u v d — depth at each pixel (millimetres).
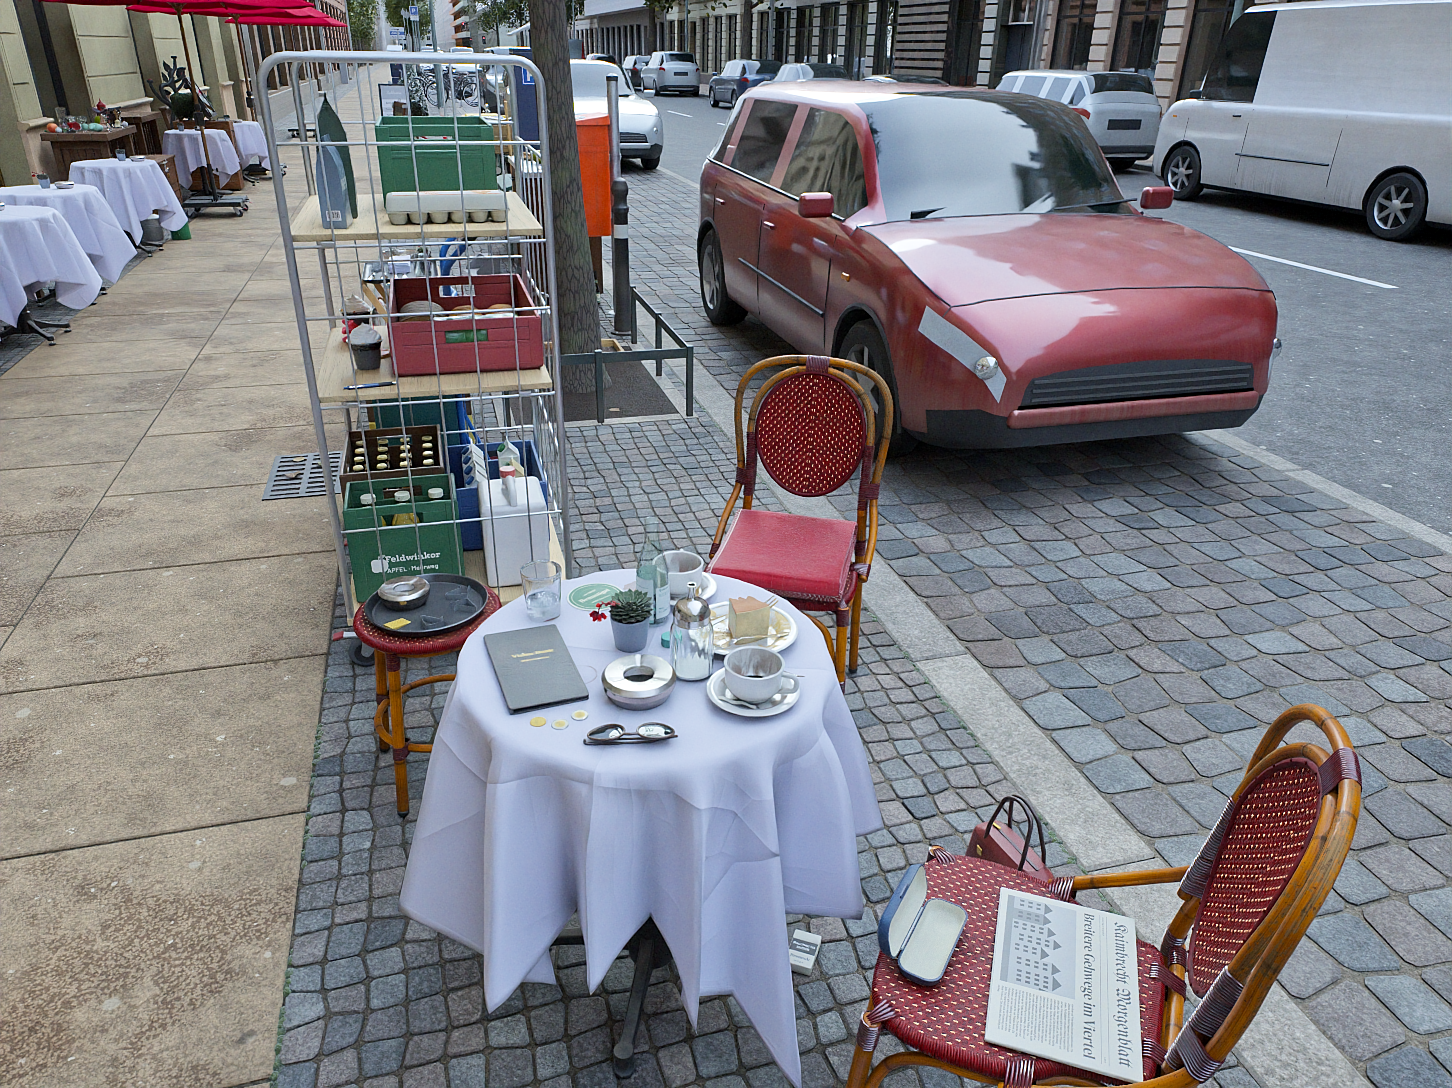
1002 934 1503
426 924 1755
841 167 4781
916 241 4236
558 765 1422
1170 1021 1397
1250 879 1275
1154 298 4001
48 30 10099
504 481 3026
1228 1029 1117
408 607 2336
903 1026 1366
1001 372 3787
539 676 1596
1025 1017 1373
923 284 3951
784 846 1661
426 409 3537
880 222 4515
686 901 1492
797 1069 1611
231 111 18374
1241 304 4090
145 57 13414
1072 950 1478
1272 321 4097
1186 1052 1184
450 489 2747
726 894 1576
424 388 2638
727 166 6255
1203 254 4355
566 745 1453
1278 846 1236
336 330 3160
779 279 5335
